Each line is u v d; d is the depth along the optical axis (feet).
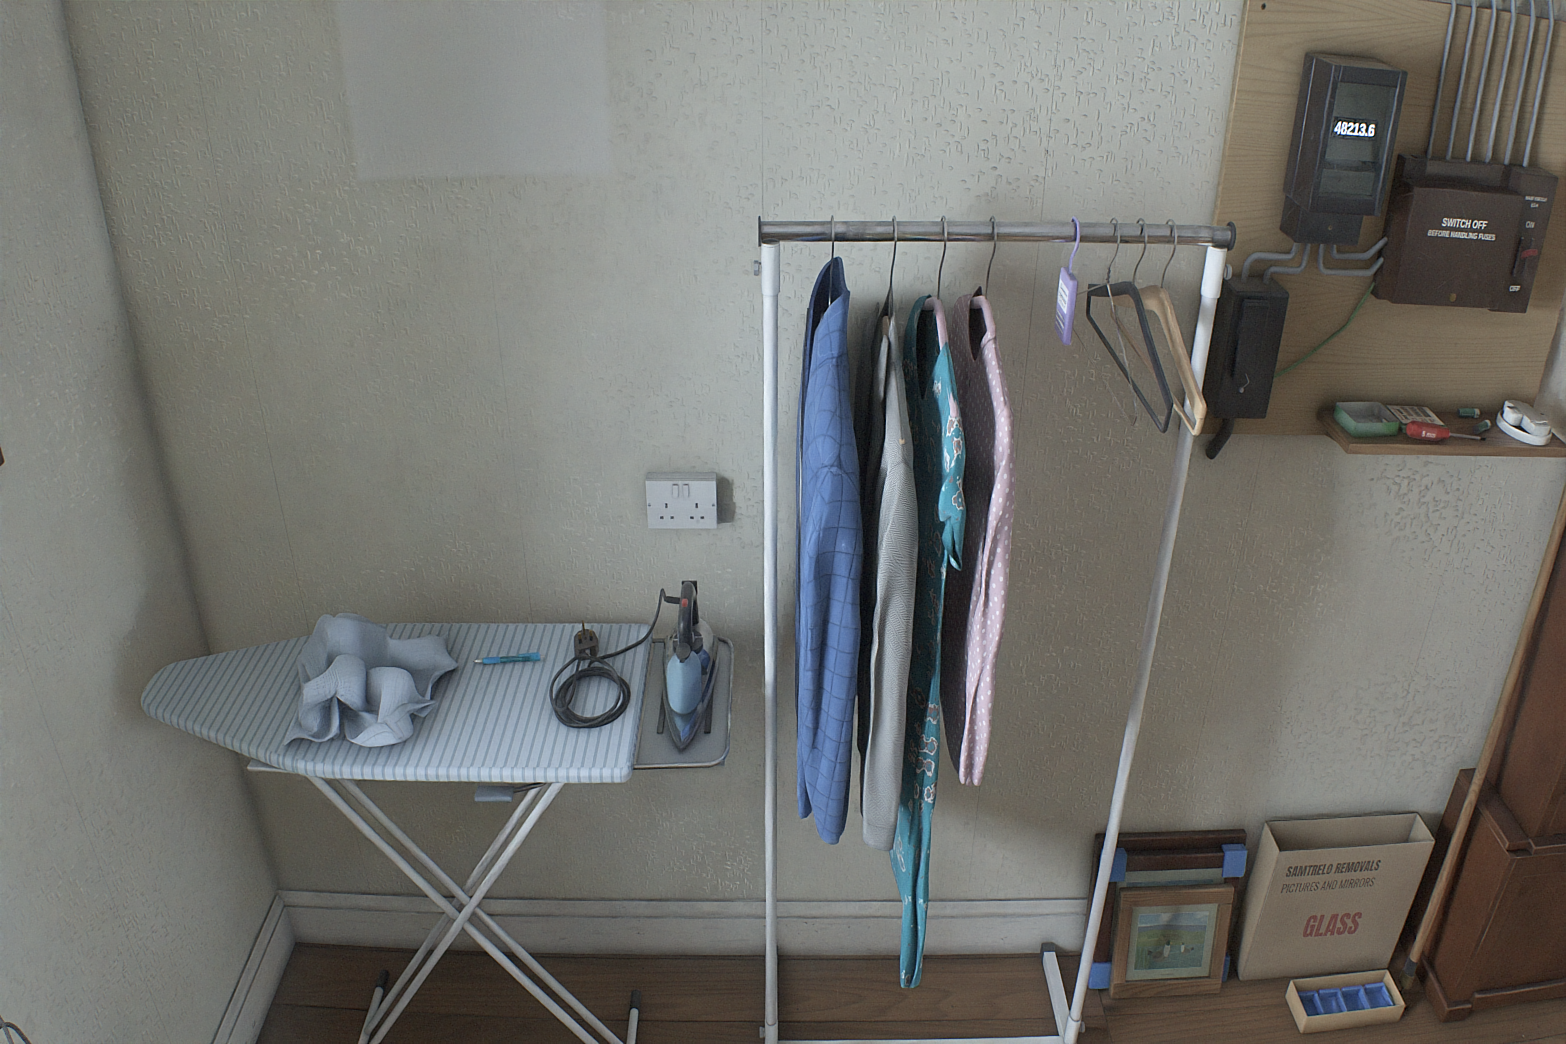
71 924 5.278
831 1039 7.443
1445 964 7.331
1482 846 6.950
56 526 5.242
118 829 5.772
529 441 6.242
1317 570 6.616
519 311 5.898
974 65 5.332
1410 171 5.353
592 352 6.002
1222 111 5.409
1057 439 6.229
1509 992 7.176
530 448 6.261
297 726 5.545
